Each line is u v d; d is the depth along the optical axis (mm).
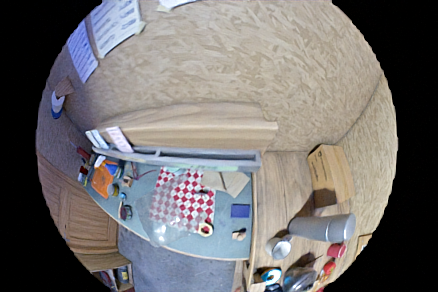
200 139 224
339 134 325
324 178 300
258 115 258
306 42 109
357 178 182
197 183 492
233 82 248
